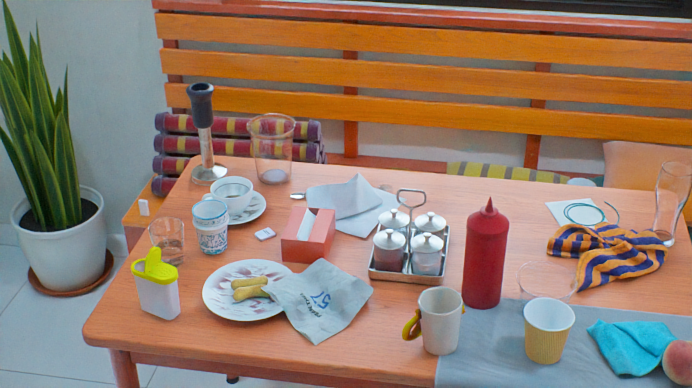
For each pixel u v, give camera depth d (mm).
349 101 2657
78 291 2863
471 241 1592
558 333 1481
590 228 1860
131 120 2898
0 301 2862
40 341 2694
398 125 2729
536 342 1506
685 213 2213
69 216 2801
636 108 2557
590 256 1742
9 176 3125
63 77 2853
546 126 2586
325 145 2817
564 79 2494
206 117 1984
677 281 1734
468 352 1564
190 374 2566
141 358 1682
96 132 2951
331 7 2513
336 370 1544
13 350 2660
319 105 2683
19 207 2867
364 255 1818
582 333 1604
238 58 2644
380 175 2092
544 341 1495
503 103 2624
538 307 1552
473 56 2505
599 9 2437
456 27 2519
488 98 2624
